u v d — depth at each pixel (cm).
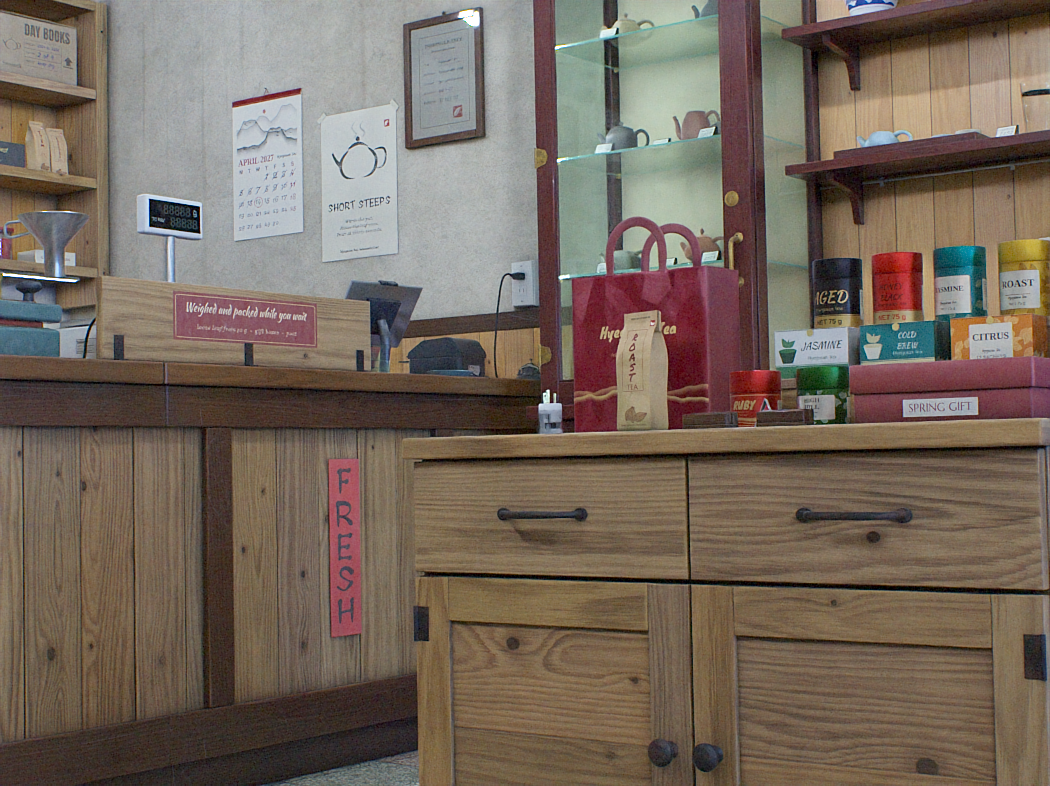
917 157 370.4
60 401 319.3
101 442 329.6
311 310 375.1
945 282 229.0
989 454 186.4
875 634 194.1
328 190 506.5
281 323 367.5
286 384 365.2
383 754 394.0
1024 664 183.4
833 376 214.4
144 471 337.6
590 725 218.5
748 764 204.4
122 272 562.9
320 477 378.4
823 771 198.4
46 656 317.0
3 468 311.1
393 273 490.5
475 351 454.7
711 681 207.0
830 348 228.6
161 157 552.5
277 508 367.0
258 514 362.2
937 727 190.0
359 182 499.0
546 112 412.1
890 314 233.7
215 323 352.0
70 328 368.1
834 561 197.4
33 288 325.4
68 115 572.3
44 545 317.7
